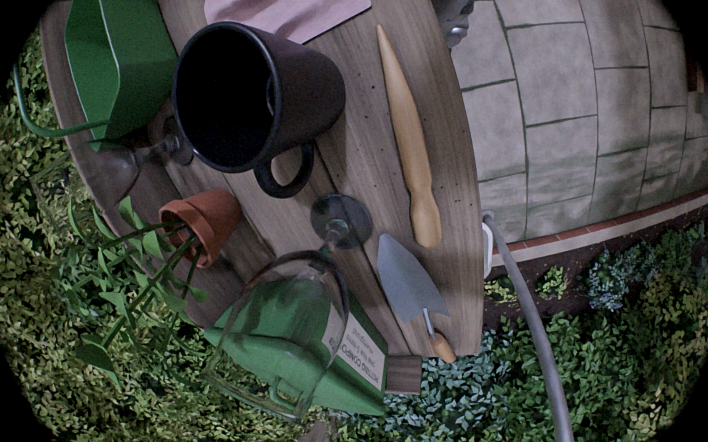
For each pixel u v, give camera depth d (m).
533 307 0.530
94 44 0.115
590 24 0.389
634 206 0.709
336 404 0.271
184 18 0.133
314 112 0.116
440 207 0.199
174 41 0.149
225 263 0.338
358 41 0.135
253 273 0.341
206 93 0.107
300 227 0.254
